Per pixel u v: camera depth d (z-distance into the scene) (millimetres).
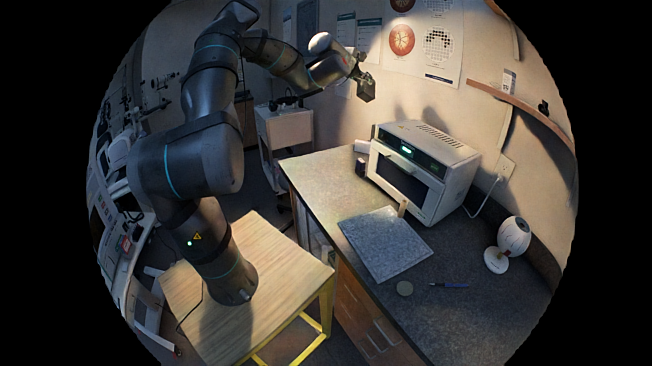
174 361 641
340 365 898
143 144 214
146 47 1126
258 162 2689
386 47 873
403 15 687
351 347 998
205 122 236
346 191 829
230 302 424
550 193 396
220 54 272
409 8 637
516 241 408
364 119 1247
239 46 320
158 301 899
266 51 484
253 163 2668
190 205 289
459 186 616
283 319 418
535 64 283
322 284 507
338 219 705
